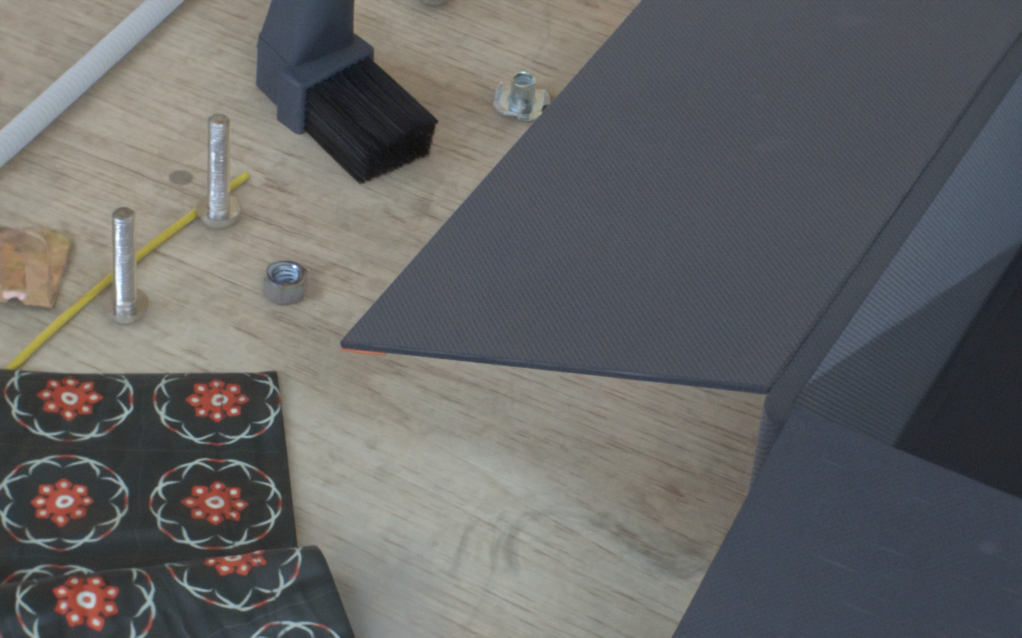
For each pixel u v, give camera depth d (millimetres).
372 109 1096
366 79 1107
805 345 853
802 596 792
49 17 1155
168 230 1064
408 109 1097
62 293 1040
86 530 954
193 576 923
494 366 1028
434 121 1095
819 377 854
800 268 884
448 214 1086
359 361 1025
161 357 1020
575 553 966
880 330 908
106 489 968
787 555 798
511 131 1124
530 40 1167
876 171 920
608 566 963
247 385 1010
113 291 1026
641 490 989
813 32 1003
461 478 987
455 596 949
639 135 973
